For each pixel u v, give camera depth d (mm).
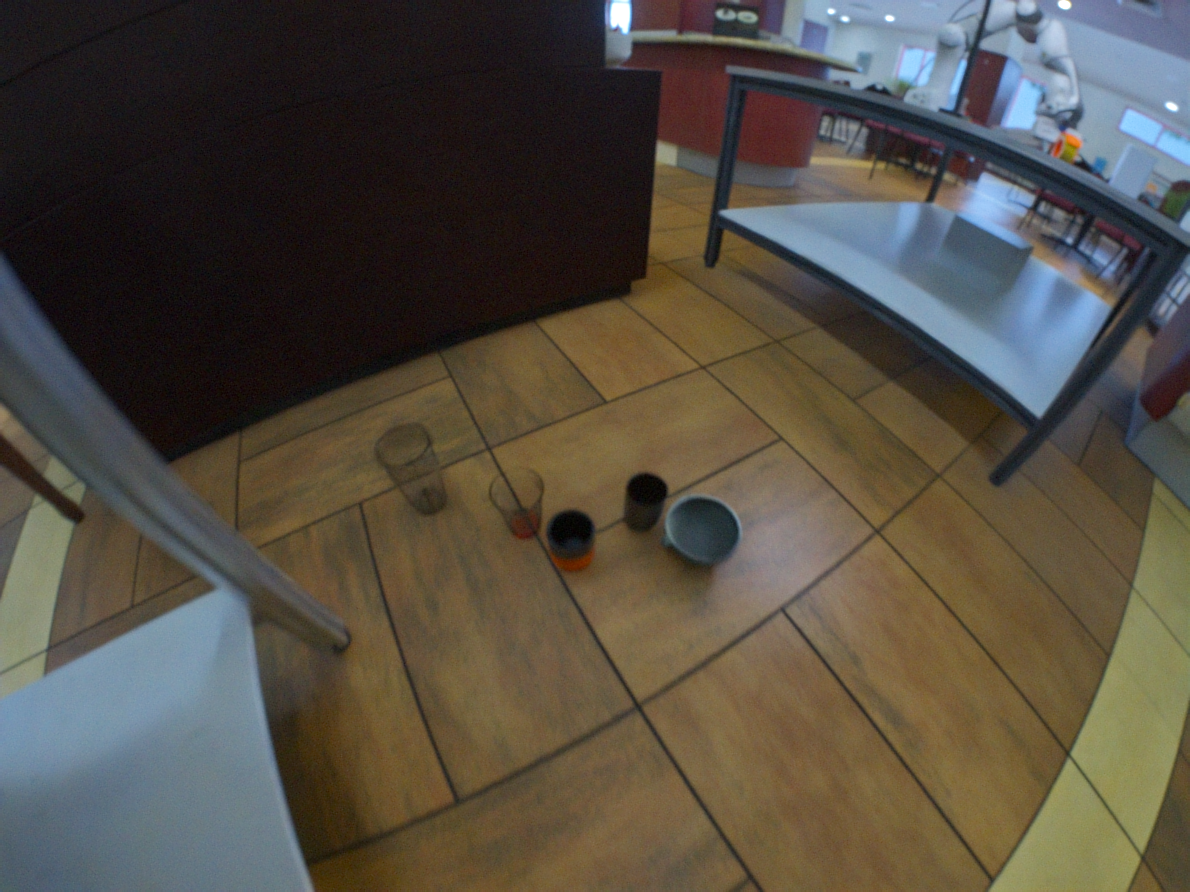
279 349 882
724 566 760
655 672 641
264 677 594
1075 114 783
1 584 603
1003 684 583
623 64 2560
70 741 291
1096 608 653
